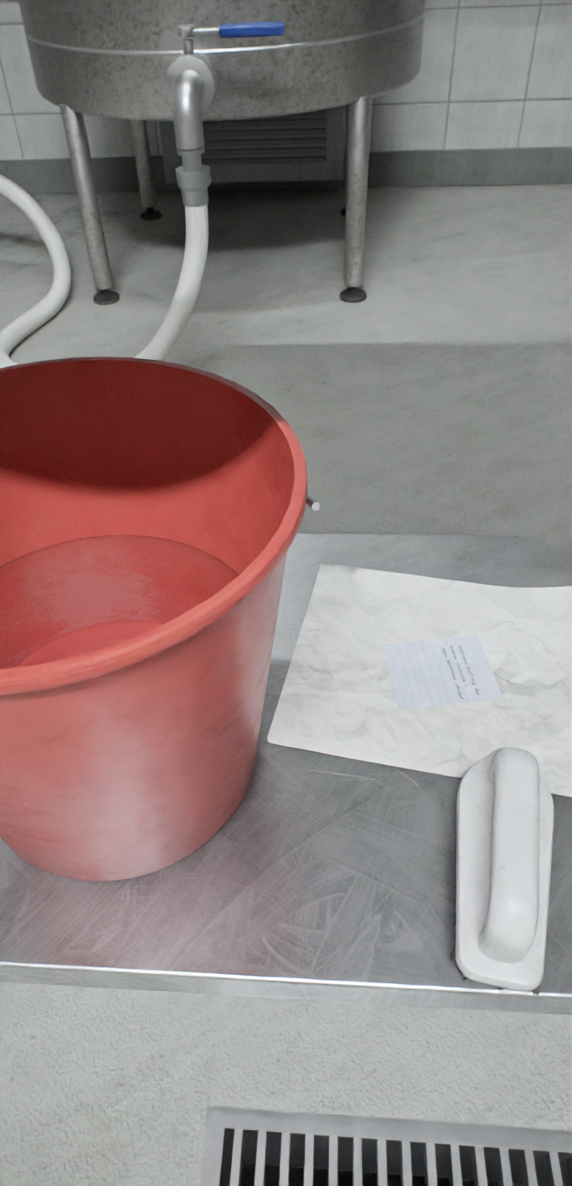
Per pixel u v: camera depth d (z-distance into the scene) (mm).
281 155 2094
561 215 1985
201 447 522
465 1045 621
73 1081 613
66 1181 567
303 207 2105
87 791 409
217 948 485
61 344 1558
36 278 1814
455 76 2019
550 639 659
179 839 500
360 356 1473
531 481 1165
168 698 372
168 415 521
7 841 504
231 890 512
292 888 511
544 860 481
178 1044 629
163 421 526
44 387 518
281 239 1937
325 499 1152
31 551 578
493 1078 604
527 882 422
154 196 2055
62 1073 618
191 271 1321
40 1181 567
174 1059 622
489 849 487
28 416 526
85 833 450
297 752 589
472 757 578
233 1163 571
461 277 1724
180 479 547
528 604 689
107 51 1313
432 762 576
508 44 1964
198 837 517
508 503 1128
